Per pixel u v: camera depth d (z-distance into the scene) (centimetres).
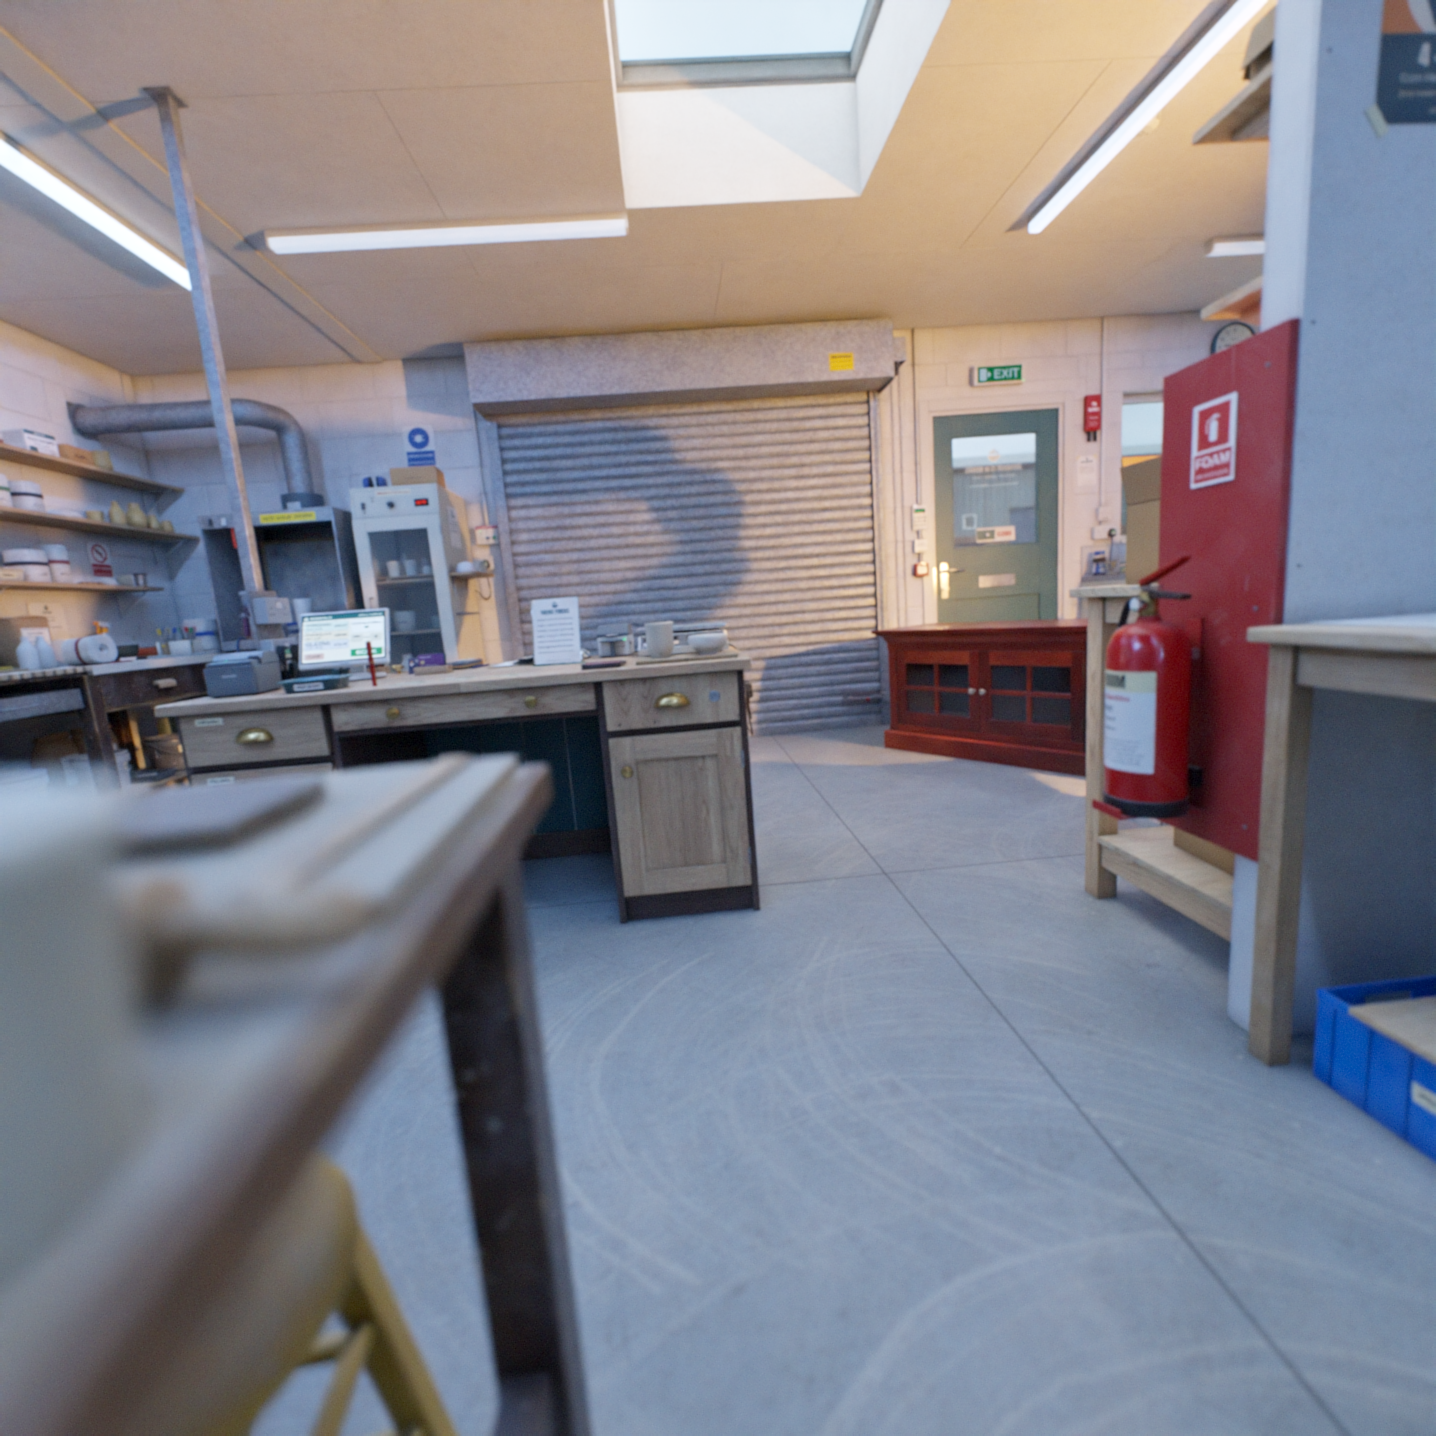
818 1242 97.0
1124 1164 105.8
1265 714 121.5
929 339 443.0
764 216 299.4
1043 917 185.3
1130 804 136.3
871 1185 105.7
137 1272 14.4
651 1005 158.5
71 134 221.1
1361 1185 99.2
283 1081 20.3
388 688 182.6
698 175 284.9
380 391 428.5
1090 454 460.5
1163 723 131.3
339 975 26.3
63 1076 15.2
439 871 36.8
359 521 385.0
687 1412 77.8
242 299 336.0
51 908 15.0
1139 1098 118.9
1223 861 162.0
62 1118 15.2
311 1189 54.8
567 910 213.3
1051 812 268.2
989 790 303.1
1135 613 168.8
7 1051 14.1
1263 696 121.6
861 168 285.0
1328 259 109.2
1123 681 134.2
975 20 204.2
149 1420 14.0
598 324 397.3
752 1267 94.1
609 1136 119.7
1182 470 135.9
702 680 189.2
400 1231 104.1
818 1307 88.1
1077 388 453.2
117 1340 13.4
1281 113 111.0
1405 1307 82.8
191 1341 15.3
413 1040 152.2
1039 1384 77.8
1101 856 191.3
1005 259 356.6
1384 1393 74.5
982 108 242.2
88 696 298.8
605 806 259.9
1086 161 273.9
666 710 189.9
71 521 342.6
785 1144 114.9
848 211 300.6
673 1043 144.0
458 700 186.1
